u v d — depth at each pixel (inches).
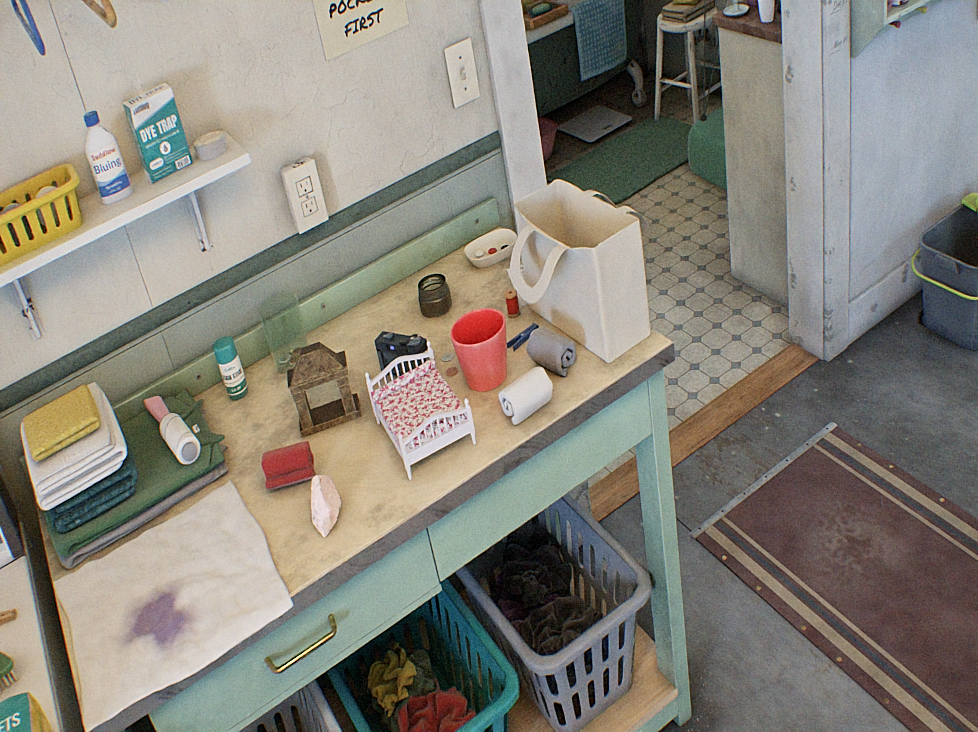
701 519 107.54
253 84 72.88
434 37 79.86
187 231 73.70
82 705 54.55
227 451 70.88
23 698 50.95
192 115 71.11
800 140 113.52
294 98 75.00
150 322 74.05
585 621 84.25
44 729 51.40
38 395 71.30
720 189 164.46
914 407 113.54
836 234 116.03
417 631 92.68
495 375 68.99
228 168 67.49
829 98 107.66
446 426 63.74
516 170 87.61
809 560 99.49
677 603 81.83
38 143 65.83
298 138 76.23
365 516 62.14
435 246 85.58
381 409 66.65
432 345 75.81
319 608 61.18
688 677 86.41
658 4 202.67
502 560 96.18
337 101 77.03
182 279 74.68
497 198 88.41
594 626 78.88
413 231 84.69
